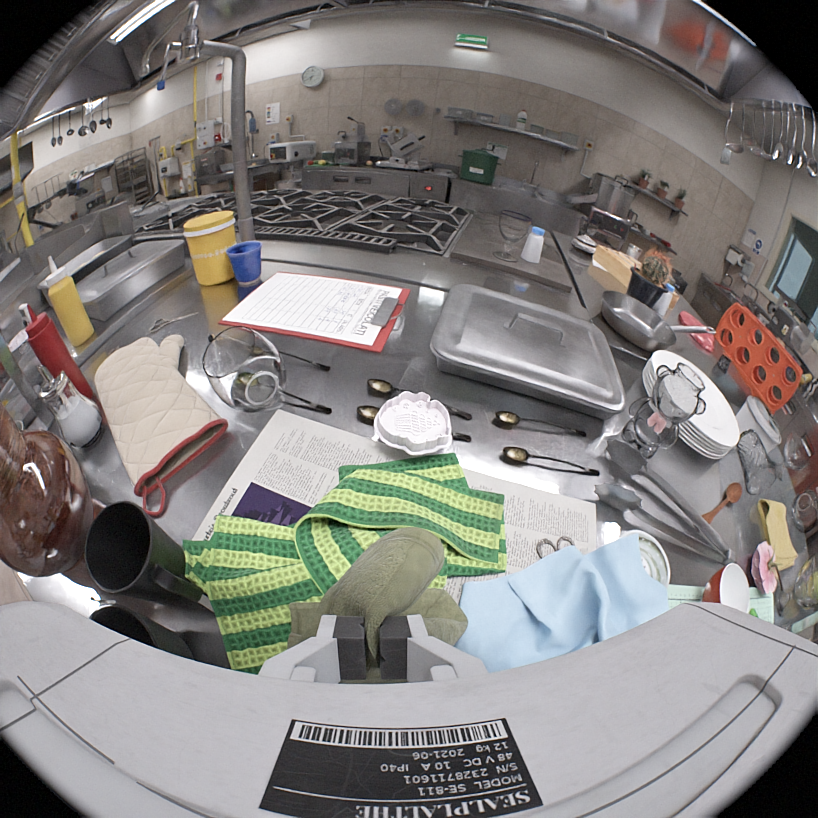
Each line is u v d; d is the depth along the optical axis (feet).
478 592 0.864
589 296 2.527
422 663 0.236
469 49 5.230
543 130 6.849
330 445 1.212
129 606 0.673
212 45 0.794
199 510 0.966
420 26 4.775
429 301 2.023
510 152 7.852
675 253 7.192
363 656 0.266
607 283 2.928
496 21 3.999
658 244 7.315
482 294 1.893
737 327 3.229
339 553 0.846
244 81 1.298
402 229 3.199
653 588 0.781
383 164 7.798
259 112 8.207
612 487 1.050
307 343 1.621
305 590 0.794
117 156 8.742
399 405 1.252
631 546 0.934
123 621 0.516
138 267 1.733
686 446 1.380
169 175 10.281
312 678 0.182
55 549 0.463
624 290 2.908
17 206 2.129
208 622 0.721
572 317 1.850
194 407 1.164
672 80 3.002
